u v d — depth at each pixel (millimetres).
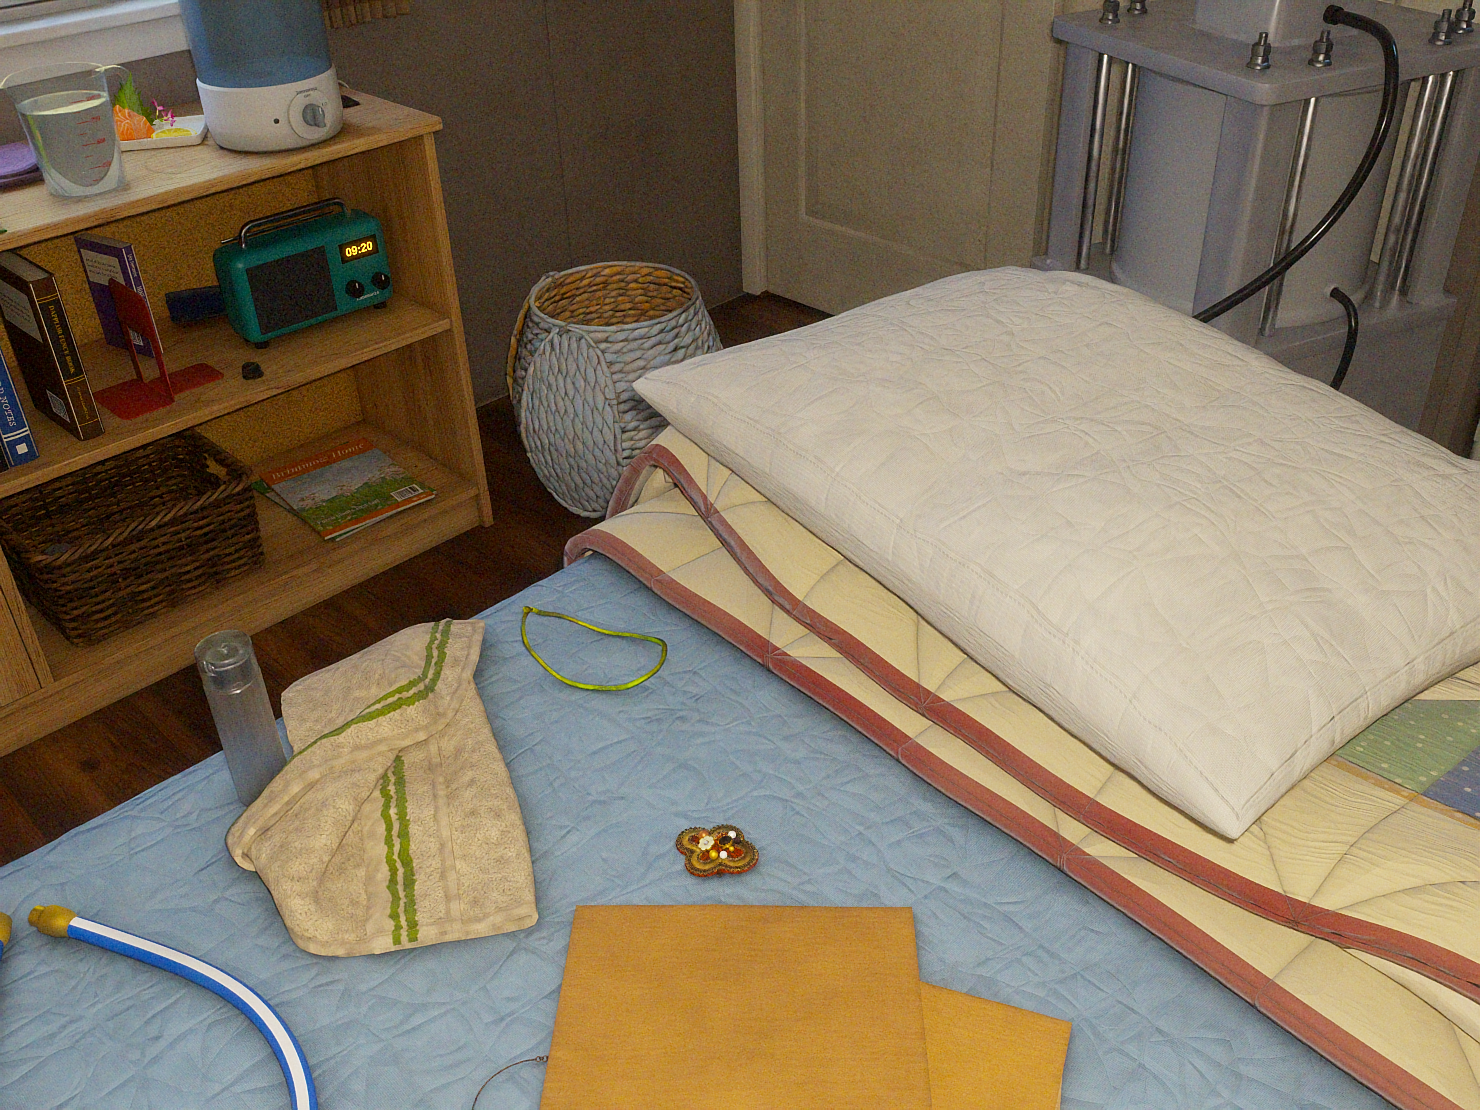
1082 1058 780
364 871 909
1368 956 789
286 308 2112
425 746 997
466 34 2469
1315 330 1854
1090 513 897
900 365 1084
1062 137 1976
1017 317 1132
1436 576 878
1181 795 778
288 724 1031
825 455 1029
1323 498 914
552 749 1010
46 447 1880
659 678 1078
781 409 1080
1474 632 876
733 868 900
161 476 2271
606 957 843
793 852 918
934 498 967
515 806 941
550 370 2278
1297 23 1727
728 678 1077
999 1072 765
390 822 923
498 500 2499
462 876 896
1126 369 1049
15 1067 795
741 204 3132
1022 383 1046
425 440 2449
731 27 2916
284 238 2094
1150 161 1866
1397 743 897
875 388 1062
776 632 1095
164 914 889
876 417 1034
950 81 2621
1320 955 812
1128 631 832
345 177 2261
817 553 1098
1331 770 877
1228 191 1705
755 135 3025
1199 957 819
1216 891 830
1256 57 1642
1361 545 886
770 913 868
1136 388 1028
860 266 2987
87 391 1868
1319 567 873
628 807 961
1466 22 1754
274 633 2178
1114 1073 771
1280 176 1685
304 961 855
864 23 2710
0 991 842
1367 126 1739
